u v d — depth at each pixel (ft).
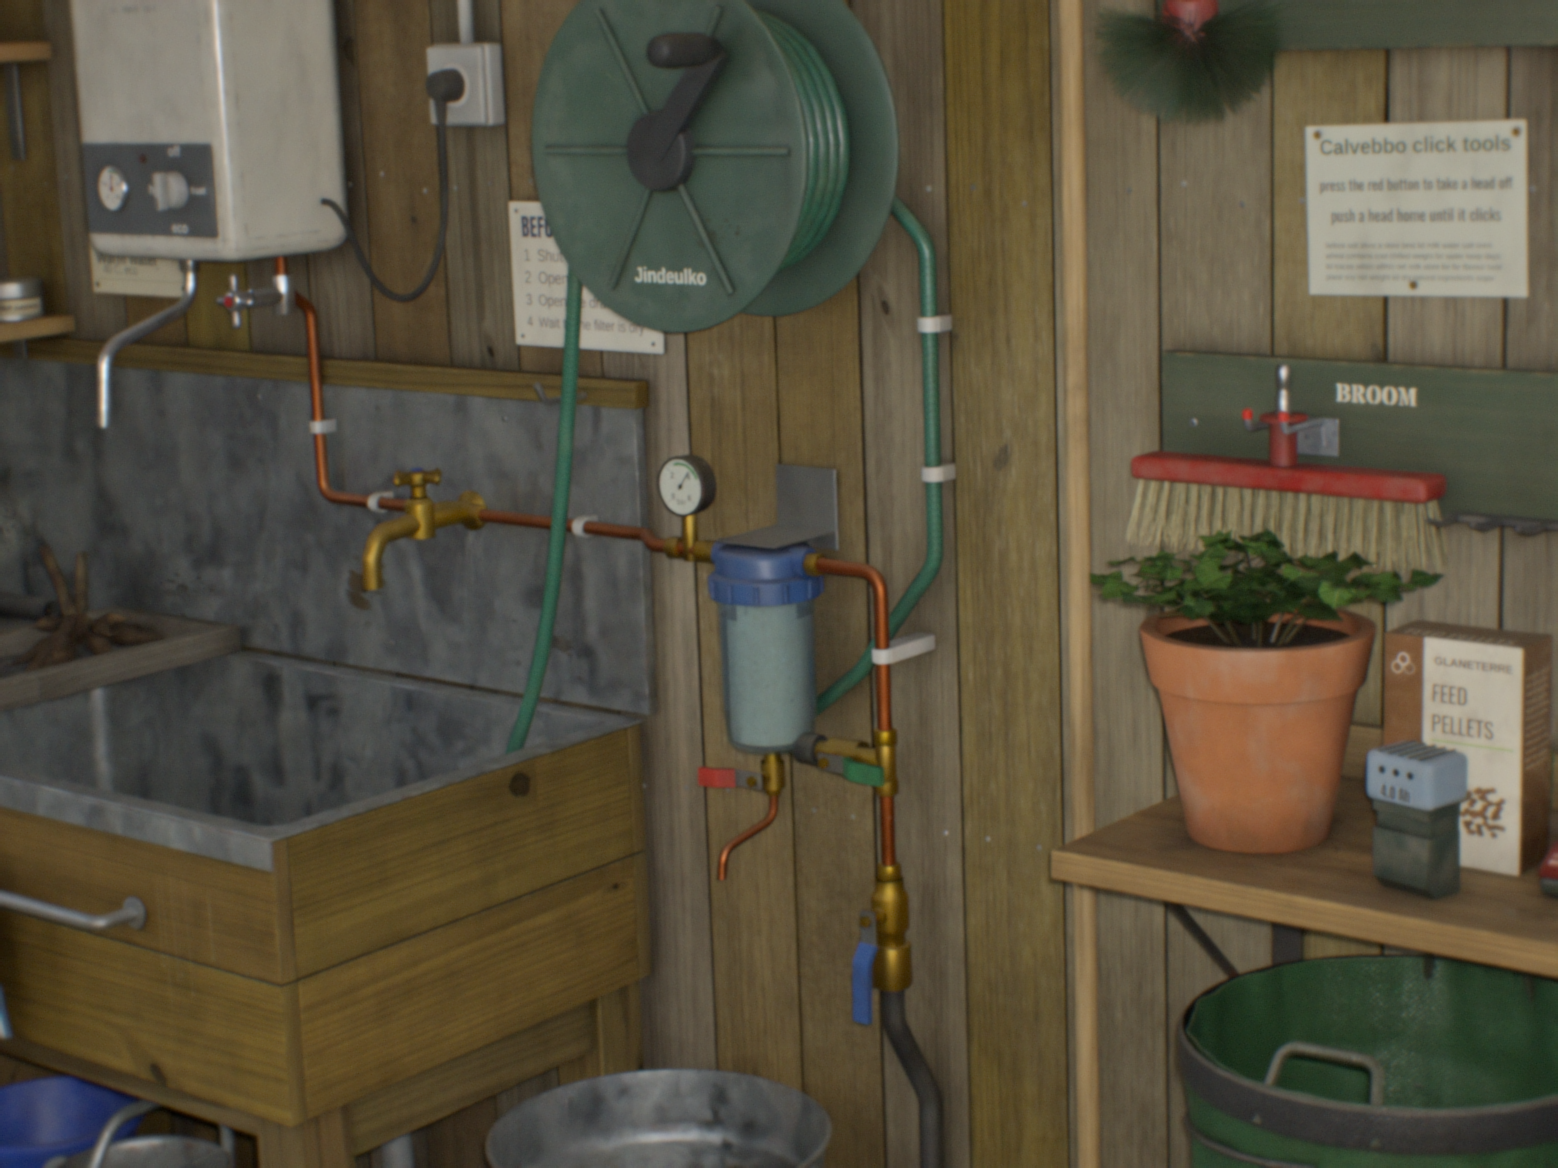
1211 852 7.966
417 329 10.954
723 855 9.759
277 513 11.578
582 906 10.336
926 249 9.254
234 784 11.883
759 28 8.830
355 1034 9.520
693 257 9.182
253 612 11.785
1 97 12.334
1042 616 9.340
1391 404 8.340
